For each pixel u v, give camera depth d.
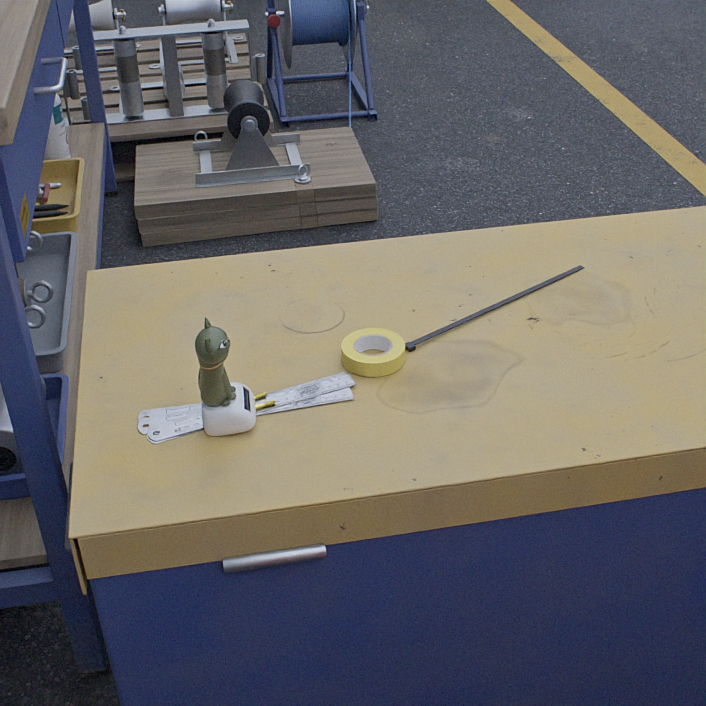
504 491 0.993
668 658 1.204
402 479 0.980
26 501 1.466
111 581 0.964
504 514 1.011
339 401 1.084
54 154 2.460
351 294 1.273
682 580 1.126
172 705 1.081
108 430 1.052
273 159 2.620
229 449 1.023
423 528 1.000
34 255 2.076
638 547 1.080
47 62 1.474
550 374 1.121
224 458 1.011
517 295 1.256
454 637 1.105
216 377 1.002
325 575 1.014
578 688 1.202
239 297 1.272
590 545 1.064
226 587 0.997
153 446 1.029
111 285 1.304
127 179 2.912
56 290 1.966
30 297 1.898
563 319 1.215
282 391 1.096
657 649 1.189
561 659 1.164
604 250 1.357
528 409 1.069
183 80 3.035
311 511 0.959
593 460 0.998
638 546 1.080
